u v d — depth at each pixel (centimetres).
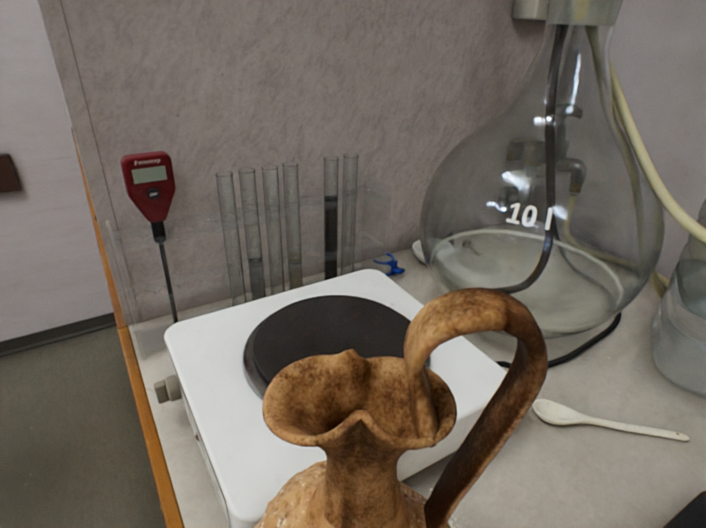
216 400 37.4
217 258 57.9
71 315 175.8
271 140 54.6
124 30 42.3
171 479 37.8
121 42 42.6
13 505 118.6
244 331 45.4
